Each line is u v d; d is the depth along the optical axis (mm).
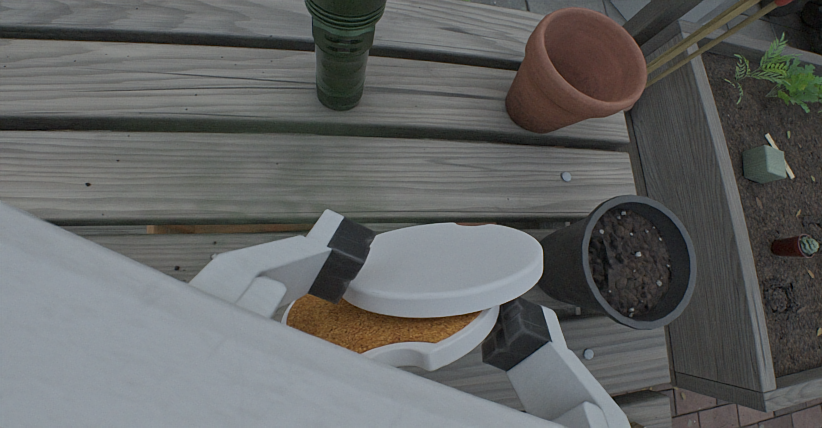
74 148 184
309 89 222
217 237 193
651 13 768
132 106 196
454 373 206
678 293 180
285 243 71
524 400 89
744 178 701
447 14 258
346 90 199
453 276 91
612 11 1453
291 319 102
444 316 90
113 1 205
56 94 187
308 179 210
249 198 201
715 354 644
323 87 199
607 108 184
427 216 222
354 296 93
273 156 208
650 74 784
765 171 655
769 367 572
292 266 69
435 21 254
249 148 206
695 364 684
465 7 264
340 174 215
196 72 208
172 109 201
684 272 184
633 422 224
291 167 210
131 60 201
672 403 1129
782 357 630
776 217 697
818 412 1275
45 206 175
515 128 250
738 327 605
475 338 85
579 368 82
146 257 182
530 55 189
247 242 196
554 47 221
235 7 222
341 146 219
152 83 201
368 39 160
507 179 240
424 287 87
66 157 182
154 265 182
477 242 115
